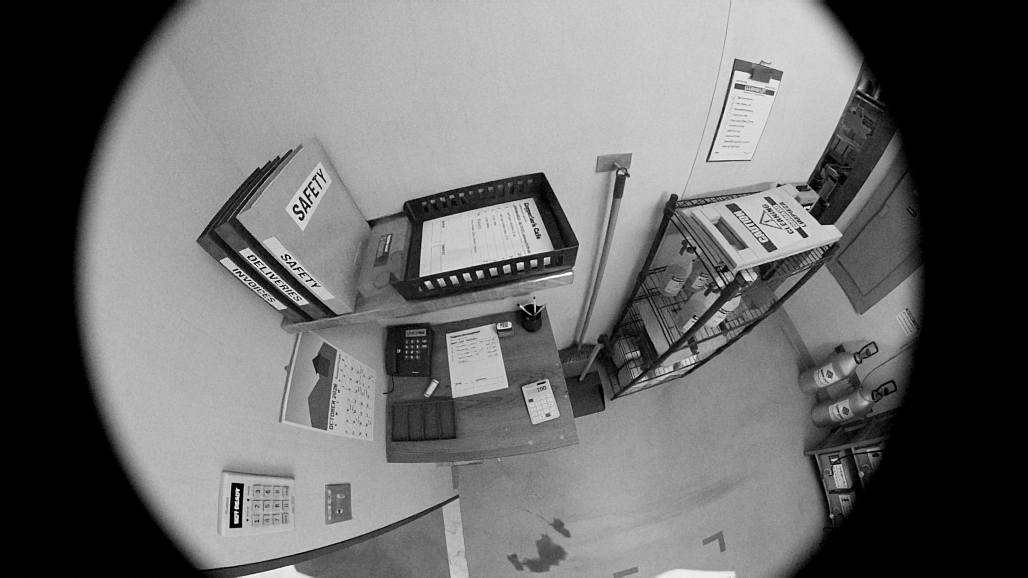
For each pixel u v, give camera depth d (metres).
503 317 1.098
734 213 0.545
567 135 0.537
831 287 1.044
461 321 1.116
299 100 0.371
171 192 0.256
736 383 1.418
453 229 0.598
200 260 0.326
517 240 0.545
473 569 1.010
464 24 0.334
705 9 0.282
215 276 0.361
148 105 0.168
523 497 1.293
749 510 0.852
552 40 0.369
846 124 1.901
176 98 0.225
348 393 0.732
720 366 1.531
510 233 0.561
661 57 0.386
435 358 1.025
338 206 0.503
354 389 0.770
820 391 1.089
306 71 0.333
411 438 0.828
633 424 1.457
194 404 0.249
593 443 1.438
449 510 1.275
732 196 0.673
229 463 0.269
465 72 0.407
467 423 0.849
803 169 0.614
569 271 0.483
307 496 0.412
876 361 0.626
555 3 0.312
